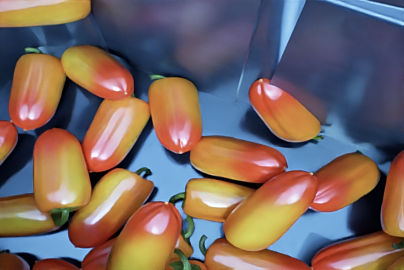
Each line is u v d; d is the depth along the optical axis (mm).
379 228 427
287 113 398
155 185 438
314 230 427
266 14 296
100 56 414
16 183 439
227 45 346
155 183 439
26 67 427
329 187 373
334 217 430
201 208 397
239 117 455
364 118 379
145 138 450
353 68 309
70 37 453
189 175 441
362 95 342
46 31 444
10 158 445
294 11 282
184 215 431
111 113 415
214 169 403
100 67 401
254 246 366
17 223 393
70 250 423
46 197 374
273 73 375
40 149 393
